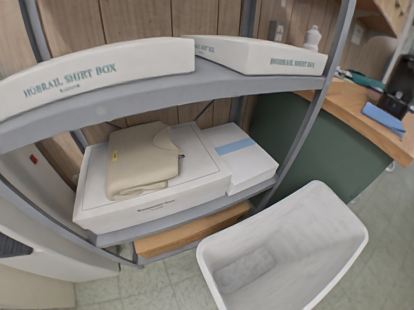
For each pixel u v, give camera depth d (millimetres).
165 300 607
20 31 233
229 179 471
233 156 600
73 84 166
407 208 870
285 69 252
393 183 1132
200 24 471
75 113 154
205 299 622
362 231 326
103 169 452
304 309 206
